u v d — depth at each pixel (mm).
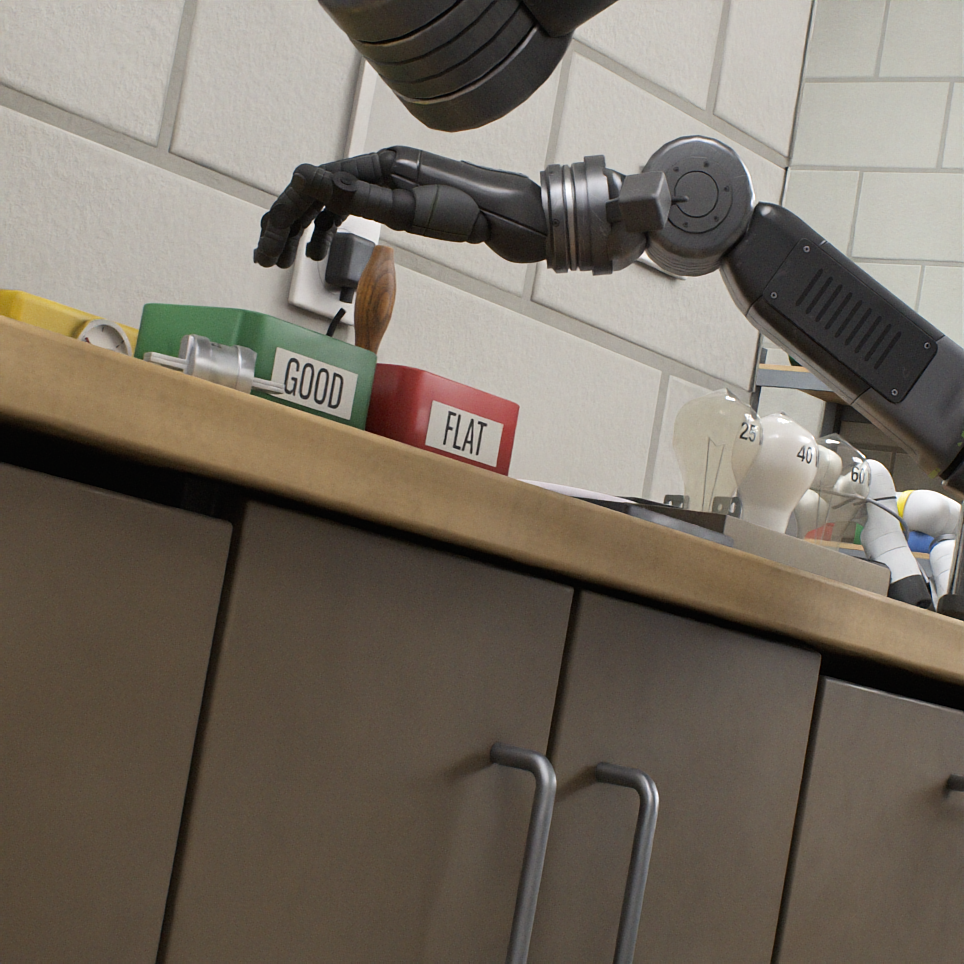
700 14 2362
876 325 1424
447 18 1091
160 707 1068
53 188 1777
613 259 1445
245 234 1927
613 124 2271
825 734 1484
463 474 1186
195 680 1082
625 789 1332
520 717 1258
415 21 1090
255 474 1079
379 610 1170
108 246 1821
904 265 6301
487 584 1230
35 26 1752
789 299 1427
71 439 1034
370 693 1170
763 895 1446
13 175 1748
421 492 1163
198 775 1091
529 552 1229
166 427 1037
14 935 1014
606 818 1321
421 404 1300
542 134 2194
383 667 1176
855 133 6461
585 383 2271
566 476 2260
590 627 1297
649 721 1344
